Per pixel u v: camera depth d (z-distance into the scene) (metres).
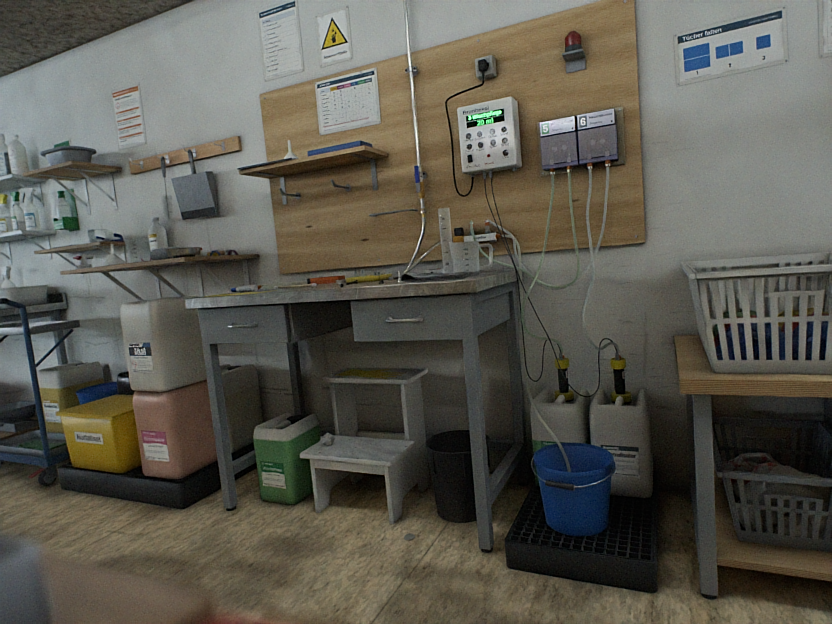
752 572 1.462
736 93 1.723
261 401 2.752
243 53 2.515
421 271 2.275
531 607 1.399
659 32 1.791
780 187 1.706
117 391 2.918
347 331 2.473
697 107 1.773
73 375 3.014
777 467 1.456
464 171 2.032
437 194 2.180
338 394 2.196
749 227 1.756
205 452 2.346
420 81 2.148
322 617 1.434
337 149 2.178
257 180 2.578
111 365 3.220
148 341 2.171
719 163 1.768
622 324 1.962
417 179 2.134
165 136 2.793
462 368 2.254
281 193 2.362
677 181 1.826
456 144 2.119
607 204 1.913
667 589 1.423
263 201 2.579
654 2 1.786
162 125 2.791
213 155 2.648
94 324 3.237
